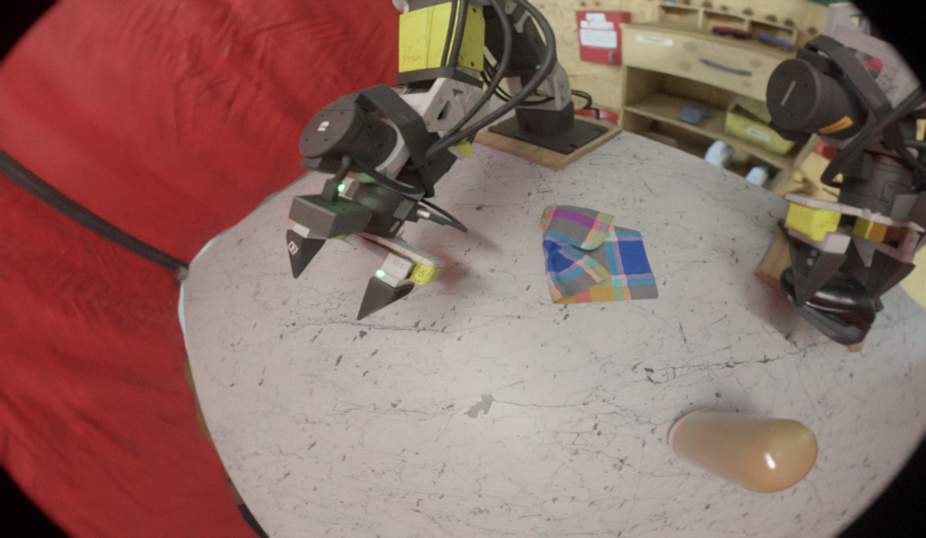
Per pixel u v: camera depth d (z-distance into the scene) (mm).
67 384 138
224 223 568
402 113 166
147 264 445
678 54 528
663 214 310
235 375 333
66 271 234
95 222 317
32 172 168
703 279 250
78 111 181
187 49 249
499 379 256
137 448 160
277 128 494
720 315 223
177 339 390
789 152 571
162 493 132
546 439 208
